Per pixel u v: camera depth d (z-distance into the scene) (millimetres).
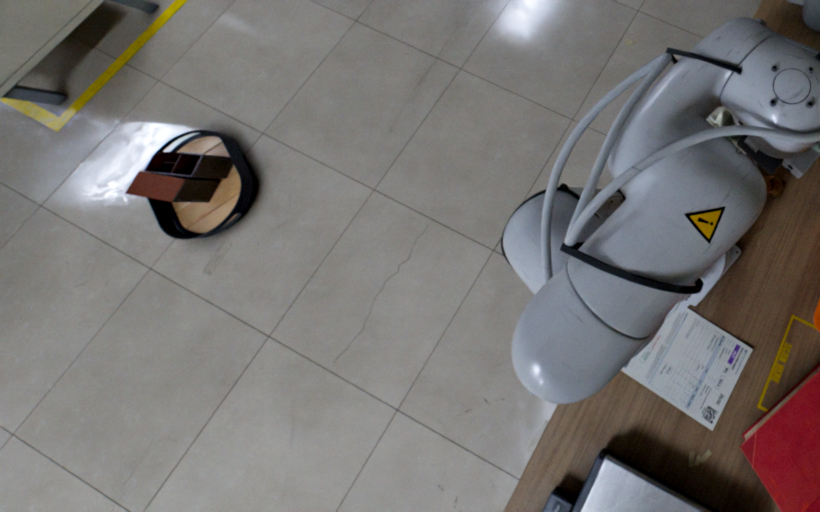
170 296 1506
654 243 248
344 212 1602
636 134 269
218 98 1728
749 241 786
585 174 1660
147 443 1375
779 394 712
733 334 739
